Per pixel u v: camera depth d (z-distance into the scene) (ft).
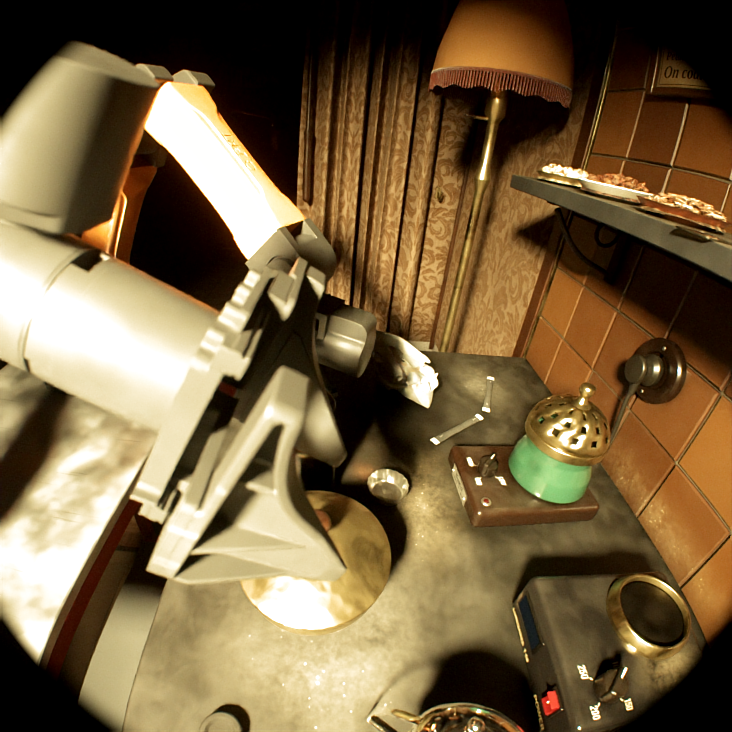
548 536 1.424
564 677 0.822
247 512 0.475
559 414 1.335
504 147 3.275
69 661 2.962
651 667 0.820
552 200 1.493
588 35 1.979
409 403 2.072
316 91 3.752
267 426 0.327
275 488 0.388
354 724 0.871
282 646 1.021
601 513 1.536
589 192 1.341
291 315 0.638
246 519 0.482
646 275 1.553
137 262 12.146
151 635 0.990
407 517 1.450
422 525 1.425
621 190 1.223
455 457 1.601
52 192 0.334
